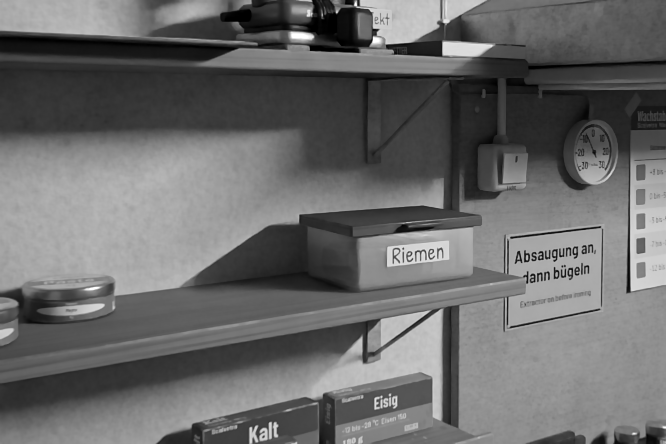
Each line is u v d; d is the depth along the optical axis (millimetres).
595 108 1436
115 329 851
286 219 1129
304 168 1142
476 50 1048
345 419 1140
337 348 1184
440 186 1278
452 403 1298
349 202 1185
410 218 1071
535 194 1364
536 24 1165
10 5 923
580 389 1445
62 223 964
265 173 1109
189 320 887
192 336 849
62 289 870
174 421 1051
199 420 1070
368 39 975
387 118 1217
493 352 1326
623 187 1486
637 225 1507
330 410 1138
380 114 1202
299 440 1101
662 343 1568
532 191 1360
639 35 1037
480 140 1292
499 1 1276
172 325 867
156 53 815
